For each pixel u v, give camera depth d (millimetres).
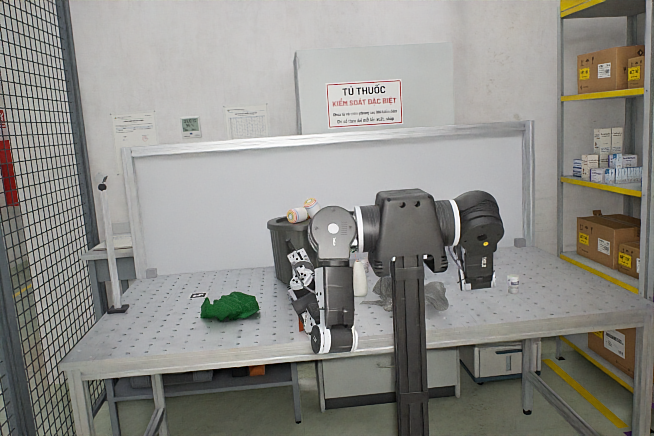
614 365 2608
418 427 1202
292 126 2849
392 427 2514
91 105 2748
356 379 2651
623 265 2530
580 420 2076
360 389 2661
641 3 2485
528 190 2373
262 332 1613
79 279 2880
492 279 1282
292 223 2106
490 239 1141
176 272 2344
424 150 2349
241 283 2140
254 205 2327
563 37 2818
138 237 2268
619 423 2410
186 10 2715
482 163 2379
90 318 2708
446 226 1115
